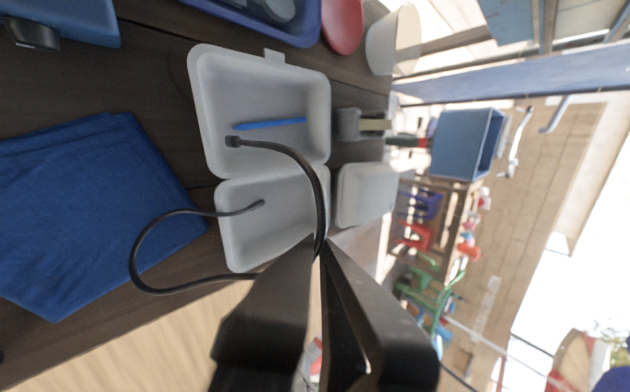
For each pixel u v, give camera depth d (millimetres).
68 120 171
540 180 2285
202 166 249
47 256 178
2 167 153
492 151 1112
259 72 249
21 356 184
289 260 79
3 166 153
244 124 262
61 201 176
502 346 2881
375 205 430
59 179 172
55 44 141
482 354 3101
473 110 827
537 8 462
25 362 187
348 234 1928
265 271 67
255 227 318
